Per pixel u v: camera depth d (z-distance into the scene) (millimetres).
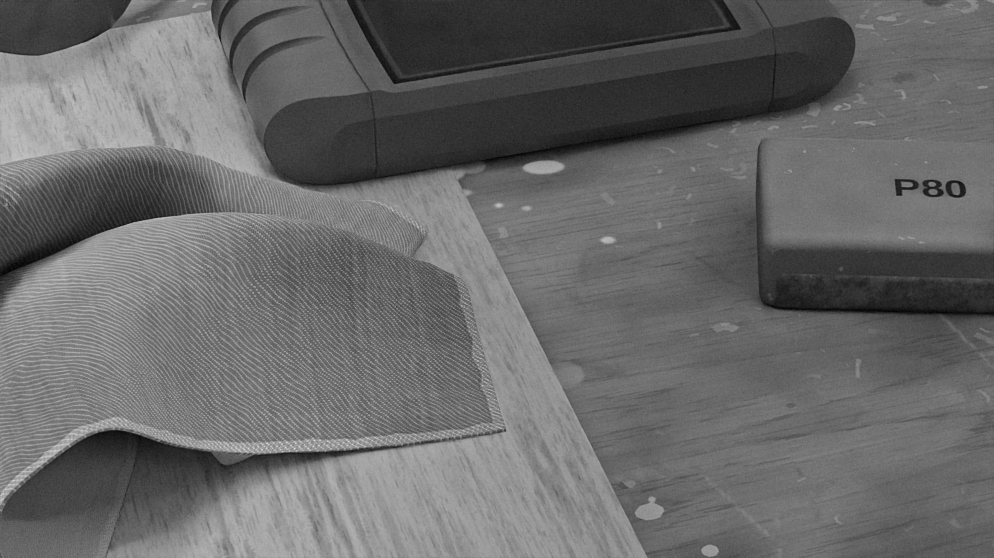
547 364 802
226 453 748
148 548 735
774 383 801
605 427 783
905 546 743
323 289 779
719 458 773
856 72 945
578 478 760
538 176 889
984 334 822
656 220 869
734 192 882
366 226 826
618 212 872
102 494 750
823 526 749
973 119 921
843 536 746
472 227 859
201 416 746
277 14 899
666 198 879
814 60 907
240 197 784
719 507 755
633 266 848
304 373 770
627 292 837
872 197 829
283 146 862
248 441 754
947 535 747
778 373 805
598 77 880
